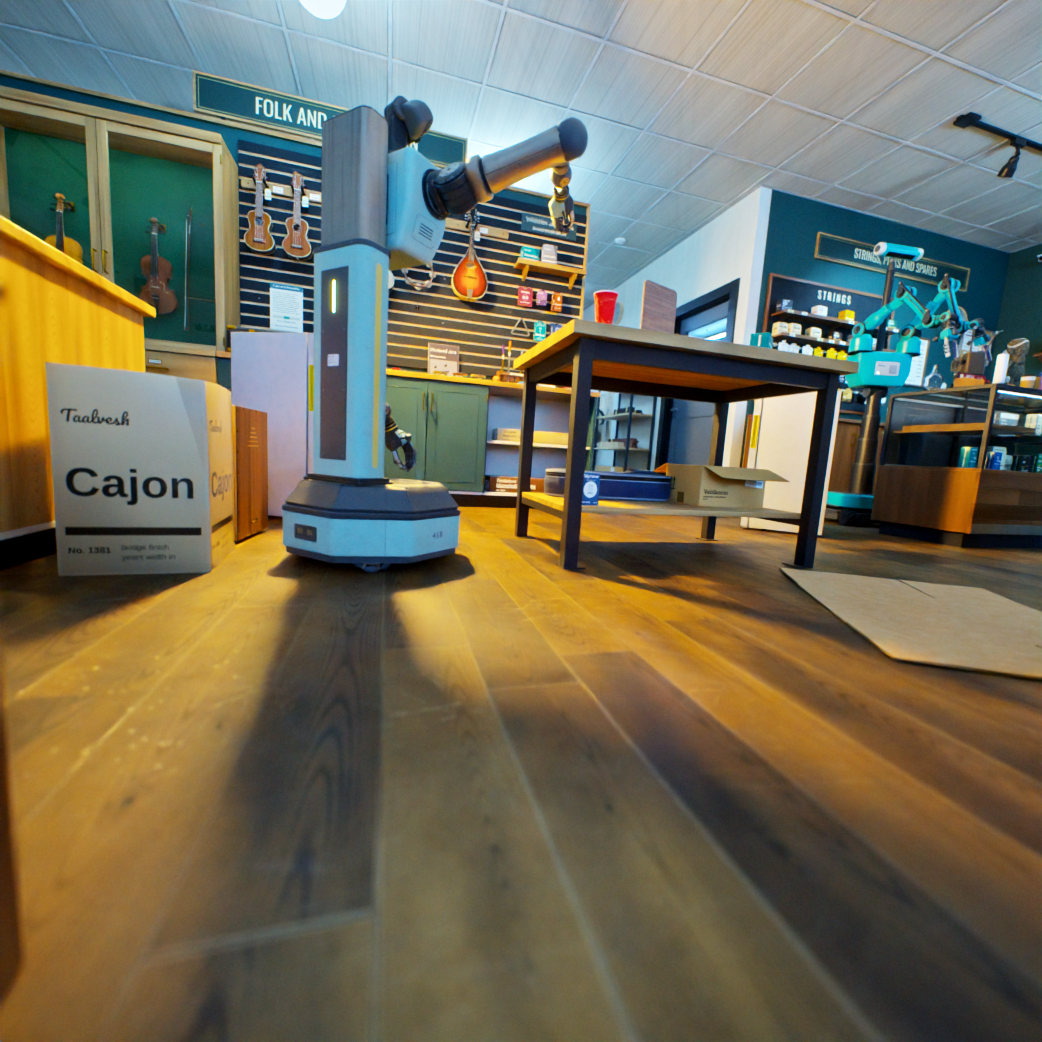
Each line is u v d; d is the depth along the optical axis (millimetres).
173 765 543
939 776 613
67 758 544
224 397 1460
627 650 961
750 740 668
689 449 5388
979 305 5240
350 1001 323
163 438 1245
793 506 2941
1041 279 4998
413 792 525
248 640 894
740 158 3949
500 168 1368
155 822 462
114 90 3628
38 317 1271
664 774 582
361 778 542
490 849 455
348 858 435
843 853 478
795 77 3109
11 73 2731
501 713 697
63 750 557
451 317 3578
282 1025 308
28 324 1237
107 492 1219
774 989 348
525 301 3662
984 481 2771
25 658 771
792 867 457
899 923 406
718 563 1909
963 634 1179
